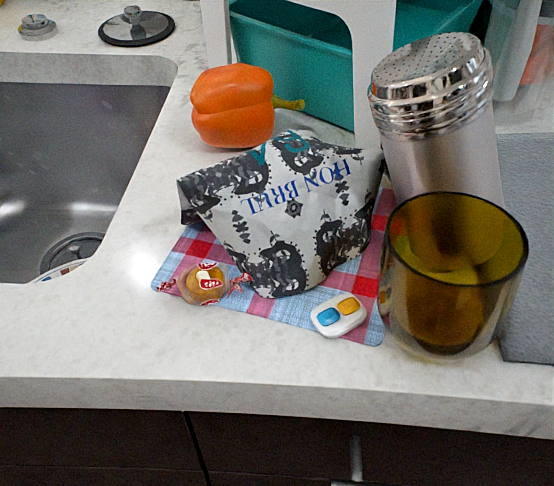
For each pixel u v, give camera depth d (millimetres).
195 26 726
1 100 743
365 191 382
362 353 345
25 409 448
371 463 465
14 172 823
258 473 507
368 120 469
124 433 467
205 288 370
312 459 471
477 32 578
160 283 397
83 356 357
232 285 370
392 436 428
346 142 516
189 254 417
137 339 364
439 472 461
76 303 390
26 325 379
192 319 373
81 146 779
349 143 514
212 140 492
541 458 424
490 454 429
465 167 325
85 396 363
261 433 447
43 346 366
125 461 507
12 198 846
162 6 778
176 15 754
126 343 362
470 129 314
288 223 363
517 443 412
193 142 532
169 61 666
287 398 344
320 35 678
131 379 344
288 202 361
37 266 766
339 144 514
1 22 754
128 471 522
